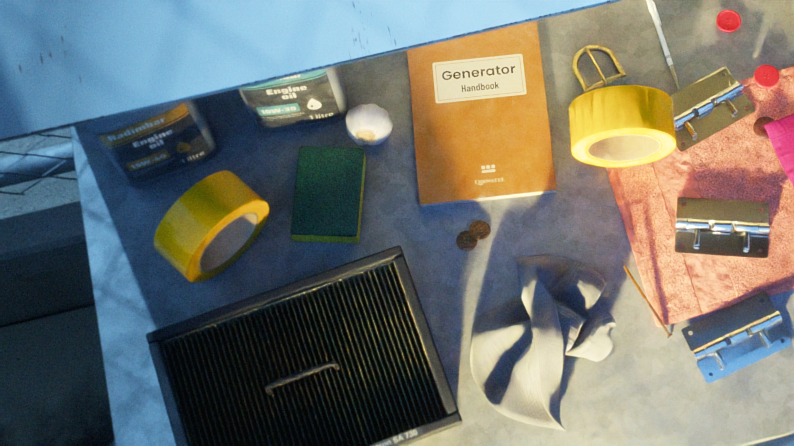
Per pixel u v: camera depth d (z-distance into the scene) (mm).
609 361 1709
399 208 1775
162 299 1726
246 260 1746
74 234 2337
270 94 1713
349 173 1757
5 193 2309
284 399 1670
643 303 1736
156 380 1690
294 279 1739
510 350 1697
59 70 999
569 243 1762
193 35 1011
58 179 2372
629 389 1697
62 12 1010
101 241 1752
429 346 1658
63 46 1004
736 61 1858
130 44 1007
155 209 1768
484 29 1024
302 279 1685
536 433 1675
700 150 1806
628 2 1886
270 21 1016
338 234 1729
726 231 1760
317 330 1687
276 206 1773
